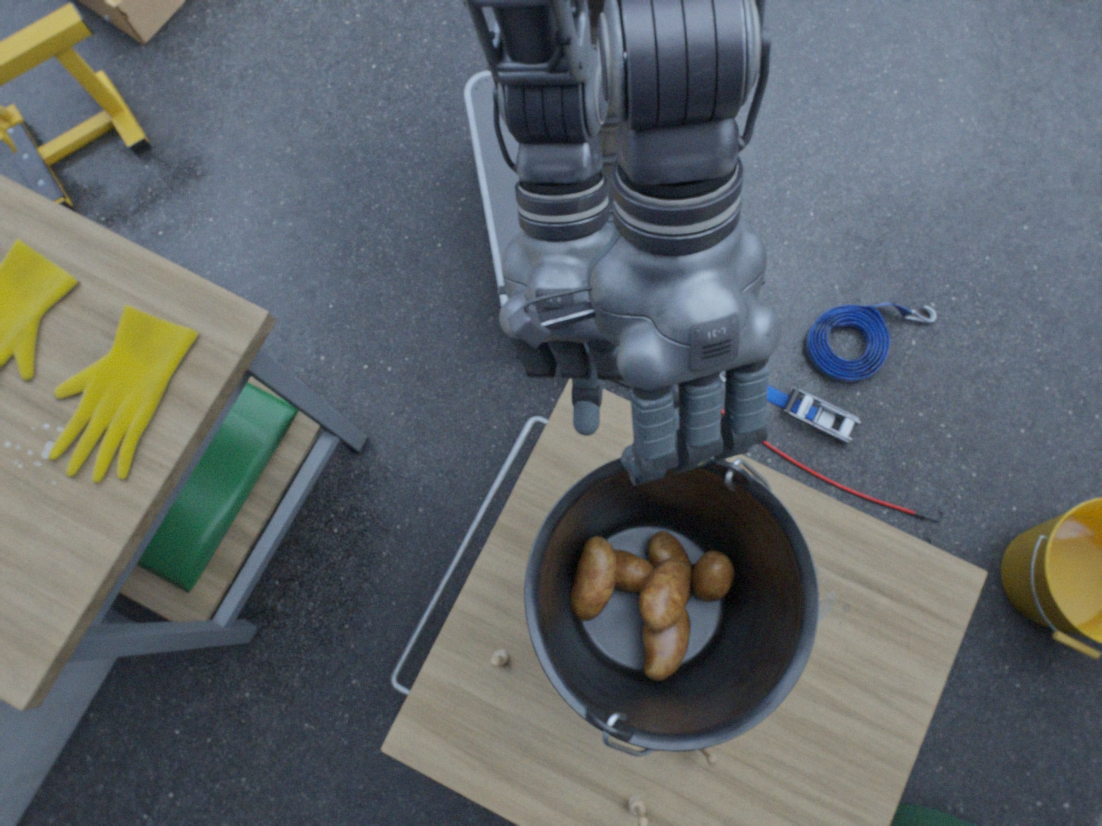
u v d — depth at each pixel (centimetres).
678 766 111.8
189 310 124.8
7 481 119.7
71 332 124.2
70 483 119.5
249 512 182.9
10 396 122.3
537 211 74.8
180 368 122.9
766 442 206.2
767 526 95.5
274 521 184.2
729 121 50.3
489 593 116.7
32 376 122.3
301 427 186.7
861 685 113.7
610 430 121.3
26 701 113.5
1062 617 174.6
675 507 109.7
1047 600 176.7
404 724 113.2
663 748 87.0
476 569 117.4
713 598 107.7
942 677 113.8
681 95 46.8
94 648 131.9
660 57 45.4
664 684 108.6
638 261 56.4
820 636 115.1
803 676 114.0
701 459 66.9
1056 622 180.7
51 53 196.0
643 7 45.2
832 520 118.3
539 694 113.9
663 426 62.8
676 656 105.6
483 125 194.5
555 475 120.1
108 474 119.8
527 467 120.3
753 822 110.2
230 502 179.8
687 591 105.4
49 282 125.1
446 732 113.0
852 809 110.4
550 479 120.0
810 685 113.7
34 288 125.3
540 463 120.4
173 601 179.1
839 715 112.9
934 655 114.4
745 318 56.8
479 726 113.1
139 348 123.2
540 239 77.0
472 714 113.4
